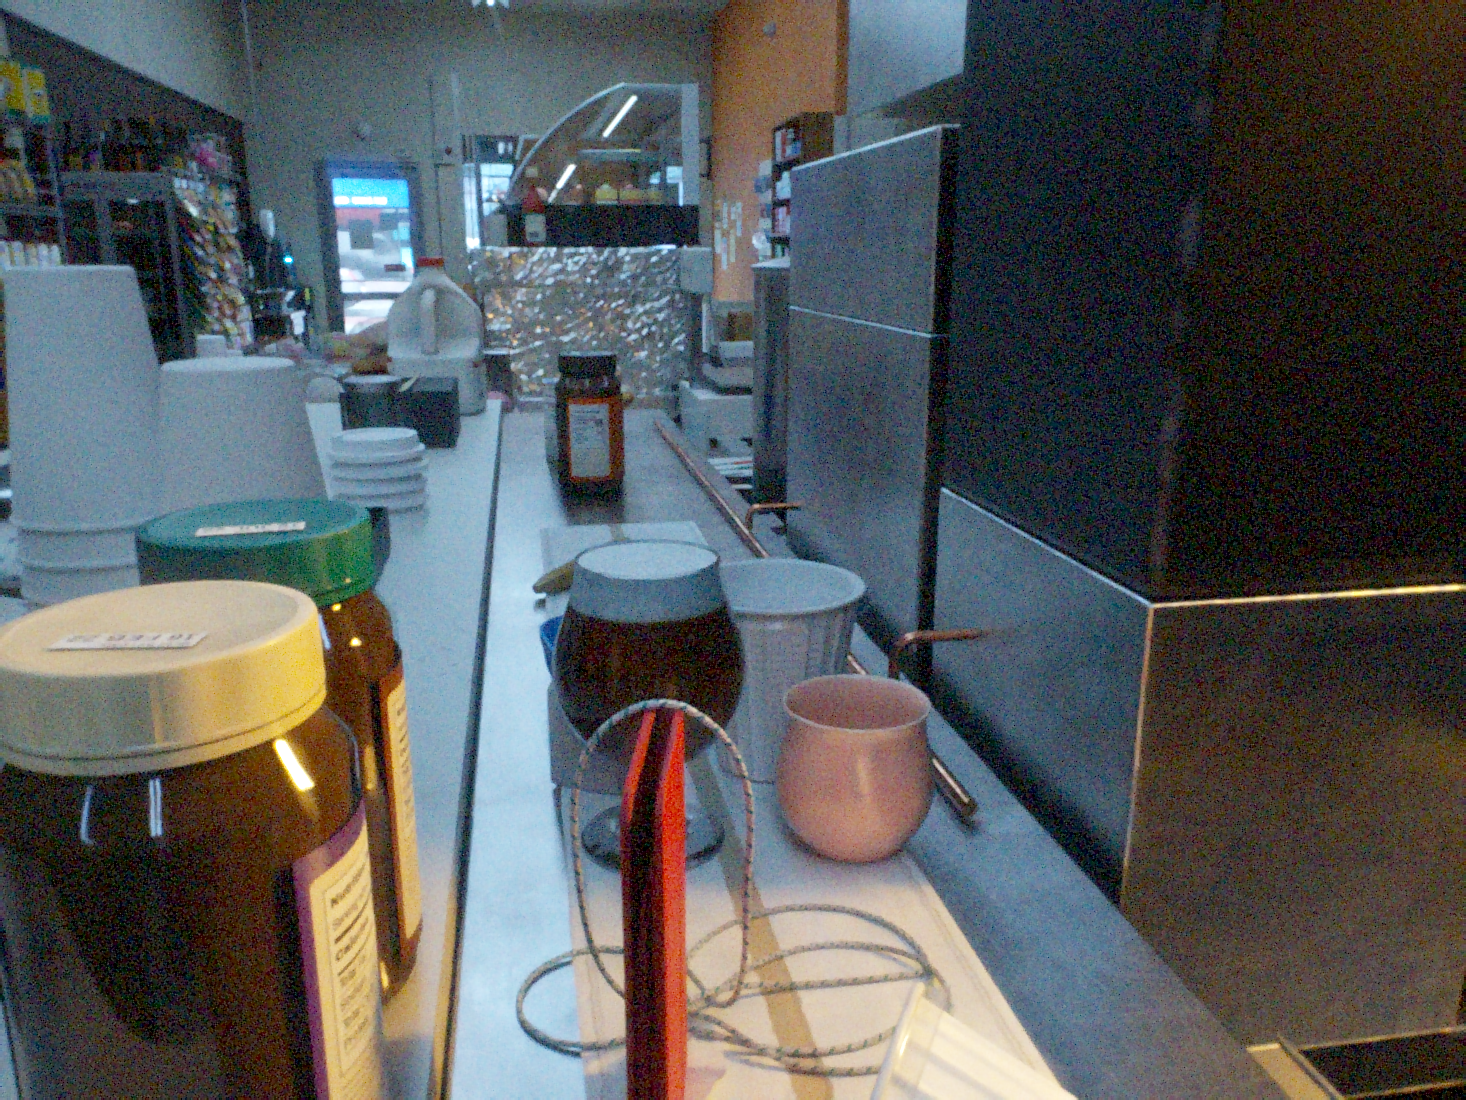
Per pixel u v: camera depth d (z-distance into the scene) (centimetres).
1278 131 47.2
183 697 25.1
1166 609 51.9
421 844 52.7
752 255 882.8
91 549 61.1
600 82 1073.3
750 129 922.9
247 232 1025.8
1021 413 64.0
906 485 83.9
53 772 25.0
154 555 35.5
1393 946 59.2
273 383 54.3
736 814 61.0
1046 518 61.5
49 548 61.0
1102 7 53.5
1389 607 54.0
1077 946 49.7
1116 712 55.1
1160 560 51.3
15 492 61.3
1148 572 51.8
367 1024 30.3
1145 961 48.7
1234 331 49.1
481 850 57.6
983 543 70.2
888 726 59.8
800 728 54.5
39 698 24.6
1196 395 49.5
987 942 49.9
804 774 54.3
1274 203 47.9
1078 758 59.2
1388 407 51.3
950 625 76.4
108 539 61.3
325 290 1077.7
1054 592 61.0
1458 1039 61.6
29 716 24.8
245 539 35.9
